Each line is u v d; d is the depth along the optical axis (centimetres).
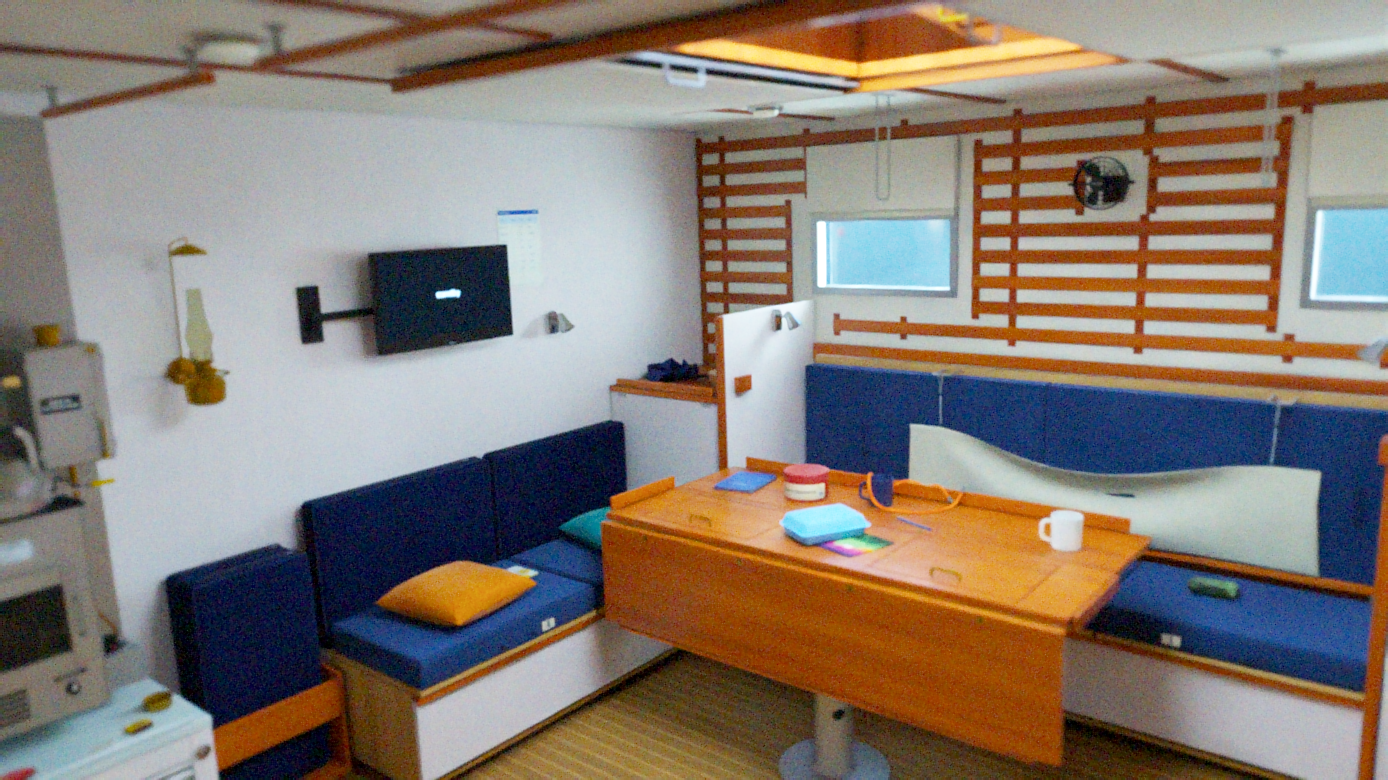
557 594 329.6
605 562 325.3
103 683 245.9
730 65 243.9
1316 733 276.4
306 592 300.9
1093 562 266.1
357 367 329.0
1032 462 354.3
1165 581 322.5
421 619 308.2
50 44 186.0
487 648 302.2
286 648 297.2
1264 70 298.3
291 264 308.1
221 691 283.1
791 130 419.1
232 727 282.1
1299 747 279.7
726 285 454.3
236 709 287.1
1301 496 308.6
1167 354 340.0
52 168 256.2
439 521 346.9
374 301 320.4
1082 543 280.9
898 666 260.0
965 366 383.3
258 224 298.9
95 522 269.8
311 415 317.9
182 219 281.9
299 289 309.4
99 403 251.3
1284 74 305.5
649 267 435.7
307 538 314.2
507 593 316.3
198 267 286.5
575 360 406.0
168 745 248.8
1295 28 187.6
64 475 262.9
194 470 290.9
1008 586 251.7
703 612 301.1
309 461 318.8
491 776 308.3
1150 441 335.5
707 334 465.6
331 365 321.7
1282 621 290.2
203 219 286.4
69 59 203.2
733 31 171.6
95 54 195.7
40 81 232.2
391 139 331.1
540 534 384.6
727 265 452.0
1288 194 310.1
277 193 302.6
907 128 385.2
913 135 384.2
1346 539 304.5
